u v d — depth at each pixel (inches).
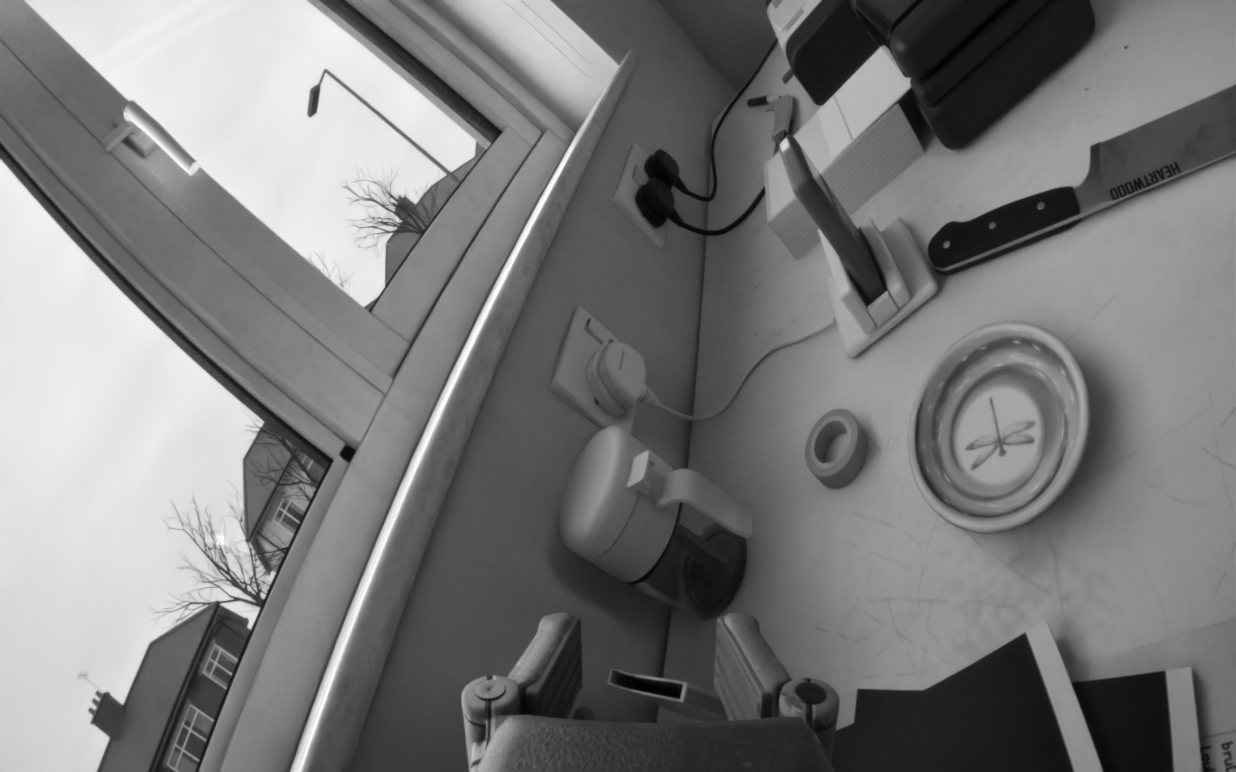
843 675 7.87
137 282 11.74
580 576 12.57
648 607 13.60
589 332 16.07
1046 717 4.02
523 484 12.58
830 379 12.16
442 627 9.66
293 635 11.51
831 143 13.92
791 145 10.41
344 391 15.60
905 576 7.71
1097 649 4.03
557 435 13.99
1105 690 3.54
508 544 11.58
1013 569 5.82
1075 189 6.62
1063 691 3.98
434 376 18.38
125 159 11.71
